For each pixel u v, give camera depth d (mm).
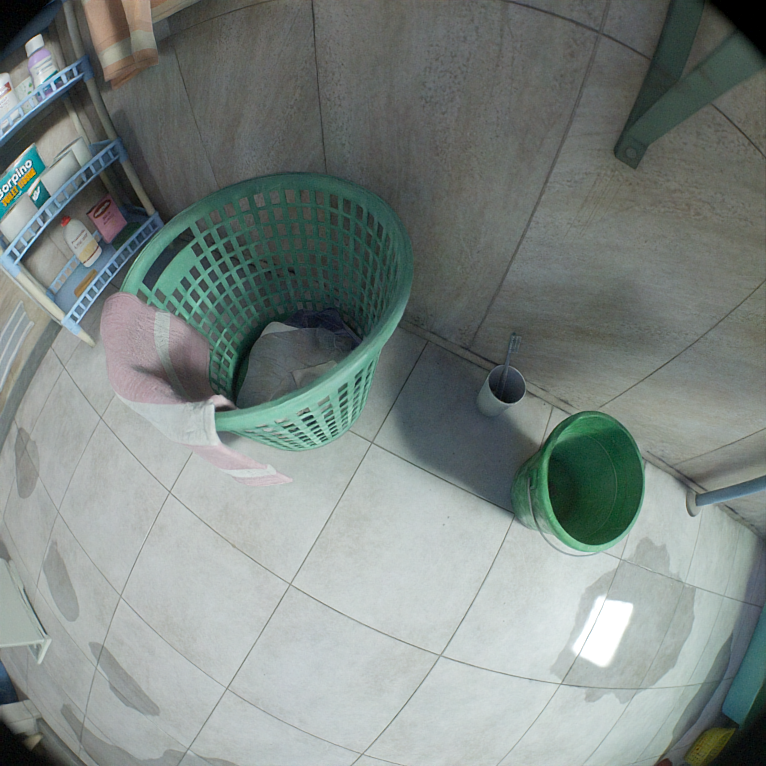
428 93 248
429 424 620
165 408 243
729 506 481
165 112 373
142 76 281
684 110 78
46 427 576
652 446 540
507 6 117
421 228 440
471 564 517
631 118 148
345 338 616
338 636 459
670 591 447
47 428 575
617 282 328
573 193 271
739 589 386
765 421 260
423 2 143
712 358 292
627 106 148
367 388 488
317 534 536
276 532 533
